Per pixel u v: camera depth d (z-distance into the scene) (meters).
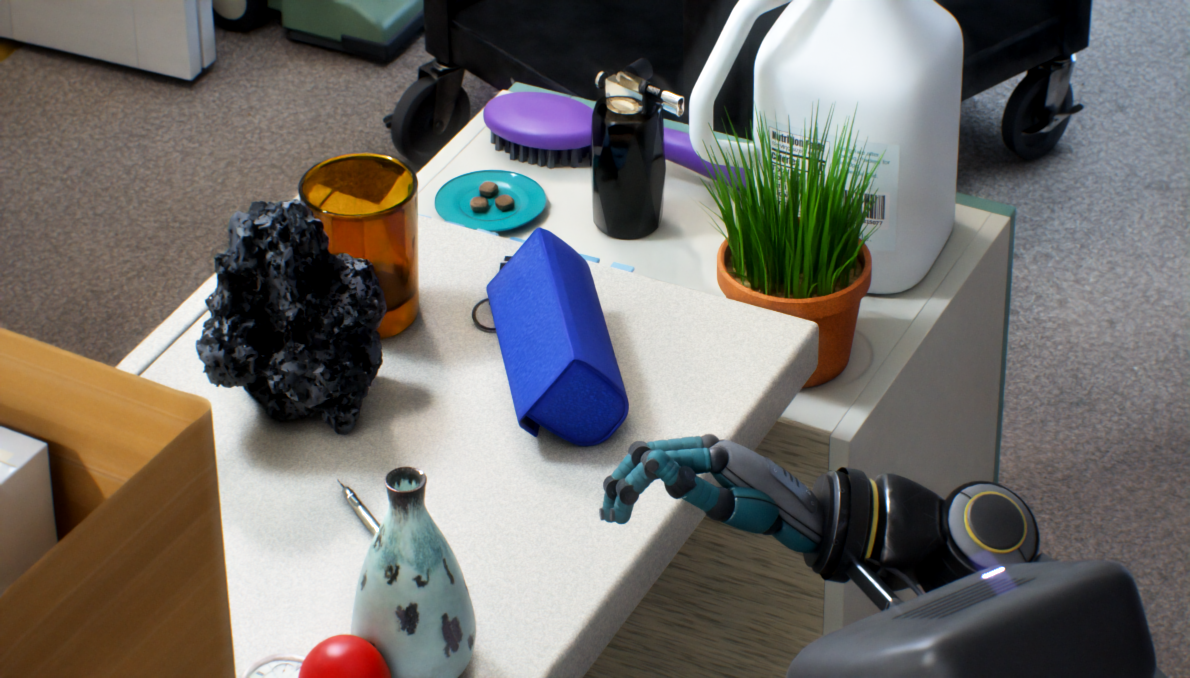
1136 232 4.116
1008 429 3.768
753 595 2.435
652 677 2.525
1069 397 3.820
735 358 2.227
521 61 4.067
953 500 1.946
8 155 4.293
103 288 4.027
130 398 1.630
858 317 2.451
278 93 4.421
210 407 1.597
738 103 3.790
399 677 1.913
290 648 1.975
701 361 2.224
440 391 2.197
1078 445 3.742
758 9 2.383
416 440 2.151
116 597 1.565
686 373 2.212
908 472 2.472
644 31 4.143
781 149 2.436
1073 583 1.400
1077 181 4.219
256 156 4.285
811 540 1.924
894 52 2.386
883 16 2.392
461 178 2.606
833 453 2.333
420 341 2.246
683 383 2.203
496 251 2.340
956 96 2.463
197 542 1.620
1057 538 3.599
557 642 1.978
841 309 2.331
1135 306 3.978
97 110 4.388
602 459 2.132
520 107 2.643
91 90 4.433
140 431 1.638
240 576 2.033
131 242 4.114
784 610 2.428
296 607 2.008
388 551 1.891
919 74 2.389
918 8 2.418
